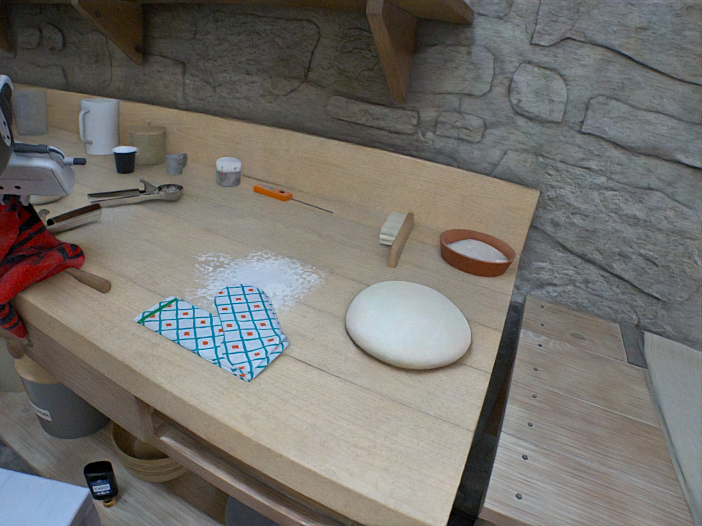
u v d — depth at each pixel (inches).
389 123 36.50
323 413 16.65
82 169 40.00
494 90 32.25
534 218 34.00
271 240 30.51
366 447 15.38
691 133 26.79
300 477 14.67
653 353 26.73
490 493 16.48
